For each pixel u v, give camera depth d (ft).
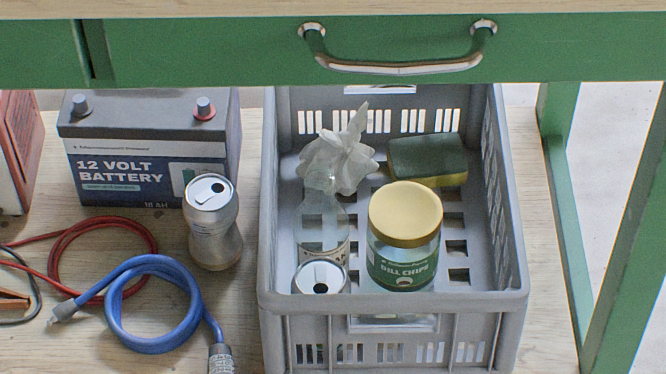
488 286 4.450
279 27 2.783
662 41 2.838
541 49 2.853
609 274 3.795
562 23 2.786
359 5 2.489
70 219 4.719
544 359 4.287
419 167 4.700
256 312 4.425
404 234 4.116
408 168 4.697
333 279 4.004
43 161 4.920
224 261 4.480
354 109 4.752
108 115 4.397
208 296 4.473
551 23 2.786
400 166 4.704
